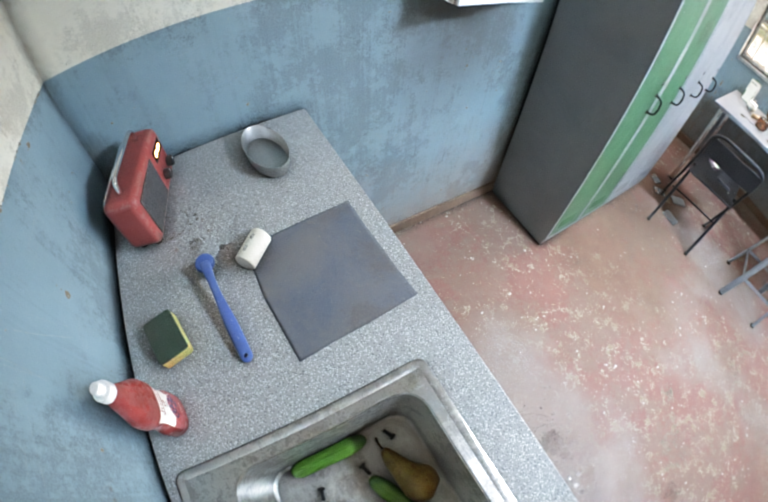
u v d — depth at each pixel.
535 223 1.823
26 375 0.291
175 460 0.486
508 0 0.851
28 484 0.211
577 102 1.269
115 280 0.672
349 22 0.856
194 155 0.880
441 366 0.604
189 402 0.544
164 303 0.644
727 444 1.202
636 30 0.900
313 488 0.617
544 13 1.141
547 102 1.409
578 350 1.528
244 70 0.817
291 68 0.884
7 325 0.289
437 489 0.624
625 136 1.286
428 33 1.004
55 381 0.344
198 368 0.579
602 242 1.887
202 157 0.875
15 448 0.220
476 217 1.944
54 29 0.473
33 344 0.328
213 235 0.738
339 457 0.628
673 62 0.988
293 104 0.980
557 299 1.677
